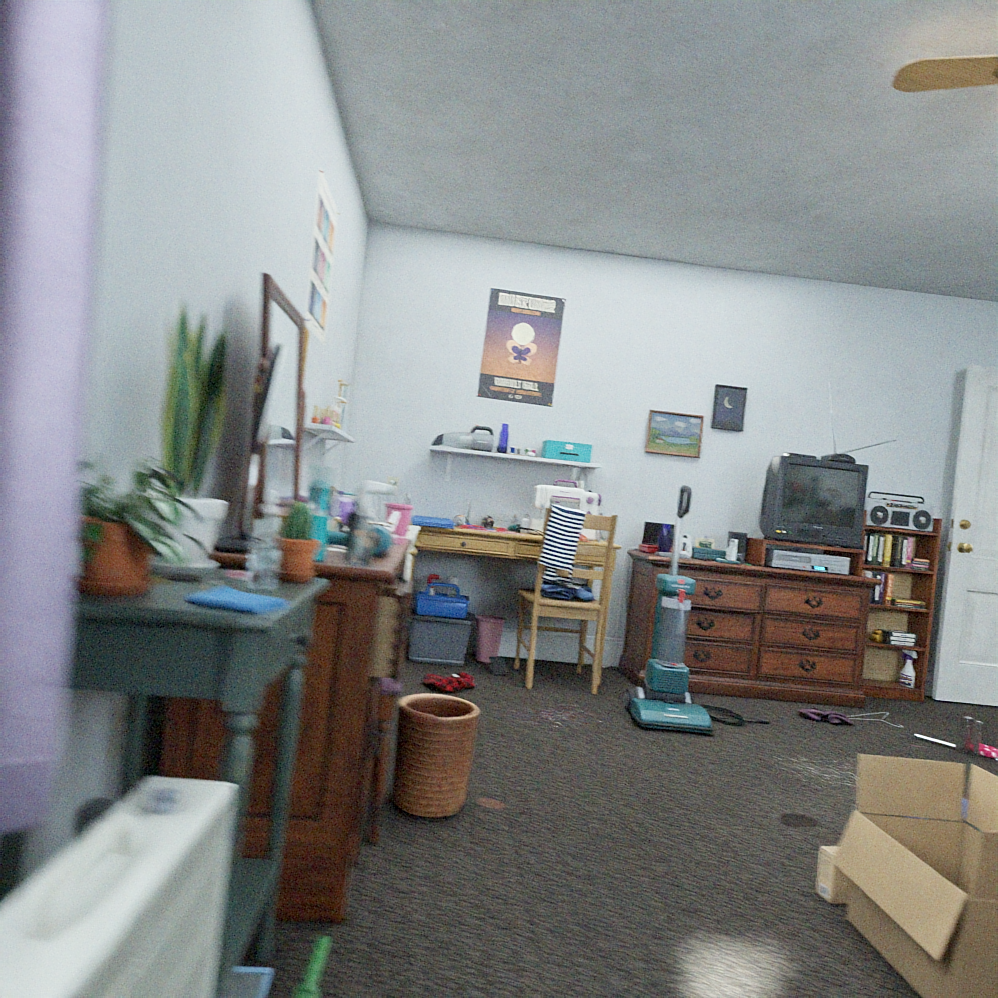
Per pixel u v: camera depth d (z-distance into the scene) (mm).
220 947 1017
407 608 1680
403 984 1377
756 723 3445
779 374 4438
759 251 4087
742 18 2240
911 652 4355
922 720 3866
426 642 3928
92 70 688
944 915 1436
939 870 1795
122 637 1009
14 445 681
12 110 674
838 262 4136
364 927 1539
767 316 4429
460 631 3933
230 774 1007
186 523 1294
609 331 4358
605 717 3270
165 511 1023
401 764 2088
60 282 688
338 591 1536
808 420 4455
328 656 1540
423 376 4278
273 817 1396
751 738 3193
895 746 3320
